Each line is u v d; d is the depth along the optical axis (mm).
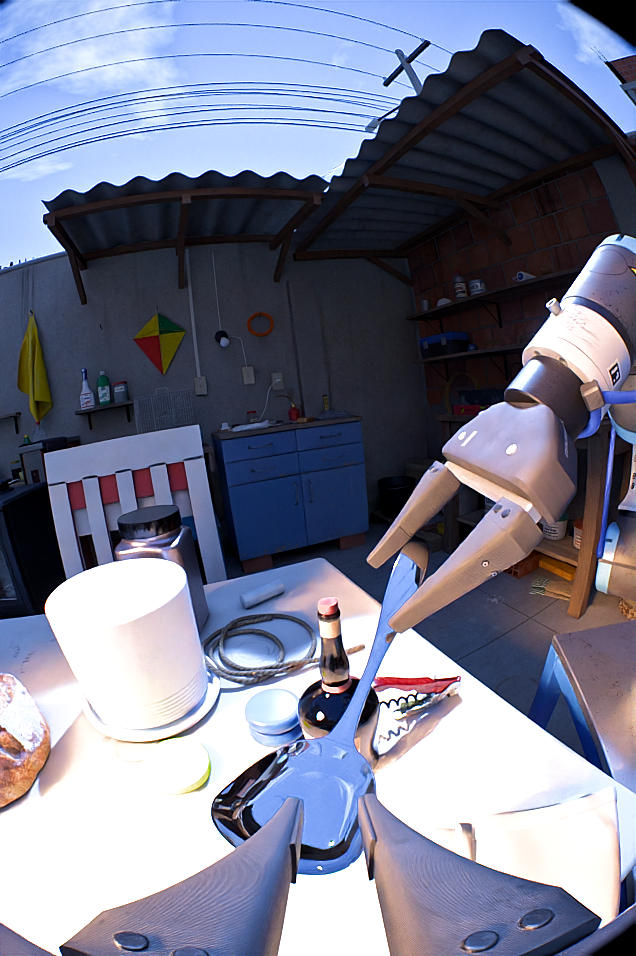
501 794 178
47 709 315
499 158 1159
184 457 708
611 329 134
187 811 209
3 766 186
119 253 2014
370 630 447
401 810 193
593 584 1420
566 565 1611
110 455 668
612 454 313
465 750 235
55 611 310
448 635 1393
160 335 2245
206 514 718
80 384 2159
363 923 100
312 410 2601
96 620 378
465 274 2107
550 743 206
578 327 144
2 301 1843
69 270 1969
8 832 138
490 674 1100
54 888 101
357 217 1954
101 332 2138
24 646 439
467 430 213
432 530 2352
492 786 189
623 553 293
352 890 130
